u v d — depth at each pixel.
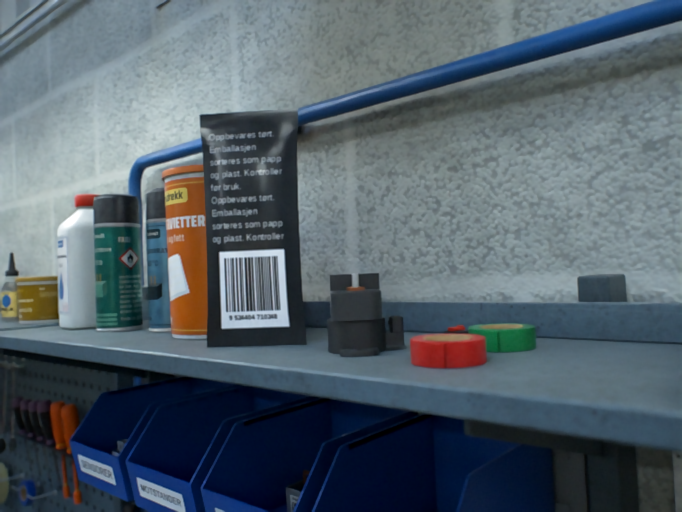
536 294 0.665
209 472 0.687
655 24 0.548
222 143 0.622
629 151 0.600
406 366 0.451
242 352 0.571
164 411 0.835
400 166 0.790
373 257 0.820
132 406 0.981
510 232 0.686
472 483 0.509
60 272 0.944
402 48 0.787
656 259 0.584
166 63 1.164
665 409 0.293
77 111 1.421
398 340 0.545
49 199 1.527
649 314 0.523
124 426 0.968
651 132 0.587
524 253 0.675
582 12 0.631
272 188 0.612
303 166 0.911
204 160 0.627
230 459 0.708
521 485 0.576
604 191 0.617
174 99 1.146
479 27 0.712
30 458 1.550
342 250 0.858
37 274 1.578
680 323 0.507
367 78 0.827
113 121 1.305
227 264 0.614
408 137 0.781
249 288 0.613
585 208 0.629
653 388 0.341
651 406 0.300
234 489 0.710
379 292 0.530
